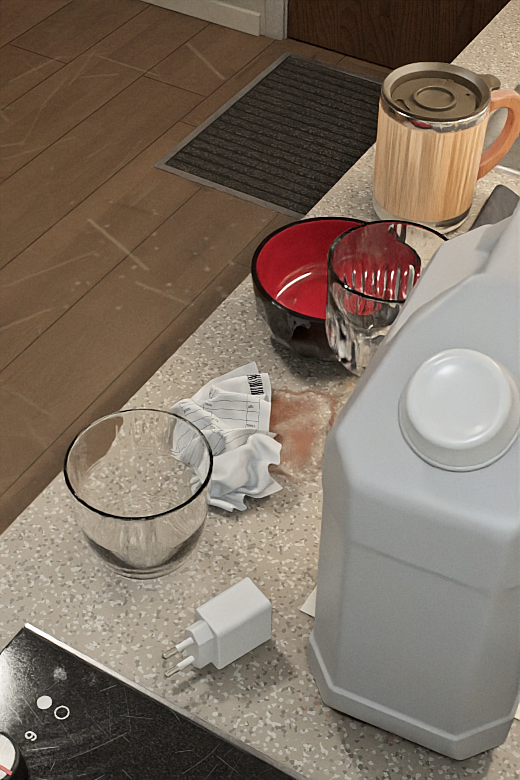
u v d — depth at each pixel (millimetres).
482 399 448
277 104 2790
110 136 2688
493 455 457
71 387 2110
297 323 797
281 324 809
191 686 657
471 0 2684
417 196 920
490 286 485
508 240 502
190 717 639
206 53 2962
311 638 615
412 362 488
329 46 2964
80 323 2233
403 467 478
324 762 625
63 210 2486
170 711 640
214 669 664
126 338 2205
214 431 755
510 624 515
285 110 2769
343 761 626
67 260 2367
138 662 667
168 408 810
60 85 2843
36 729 631
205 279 2330
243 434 766
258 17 2987
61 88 2834
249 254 2389
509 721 584
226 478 735
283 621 688
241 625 646
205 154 2634
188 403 789
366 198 987
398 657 551
